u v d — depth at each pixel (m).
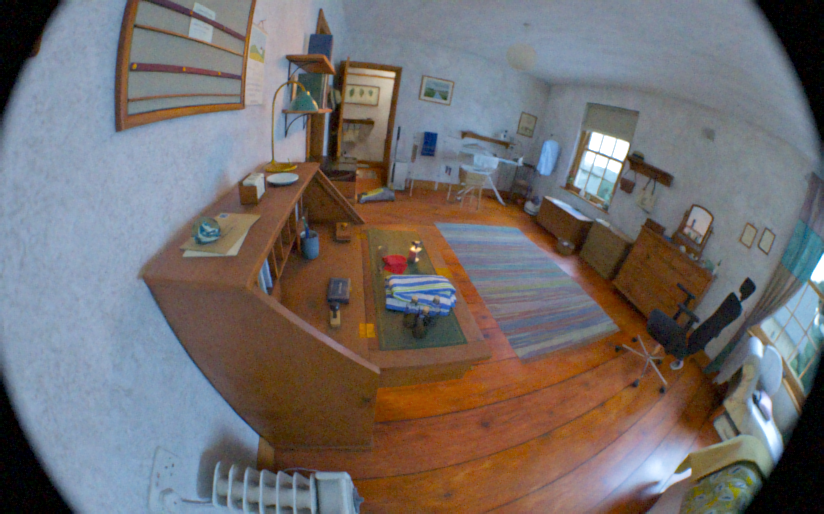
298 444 0.767
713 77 0.611
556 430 1.007
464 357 0.590
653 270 1.827
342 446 0.817
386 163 4.119
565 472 0.774
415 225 3.037
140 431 0.178
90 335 0.137
